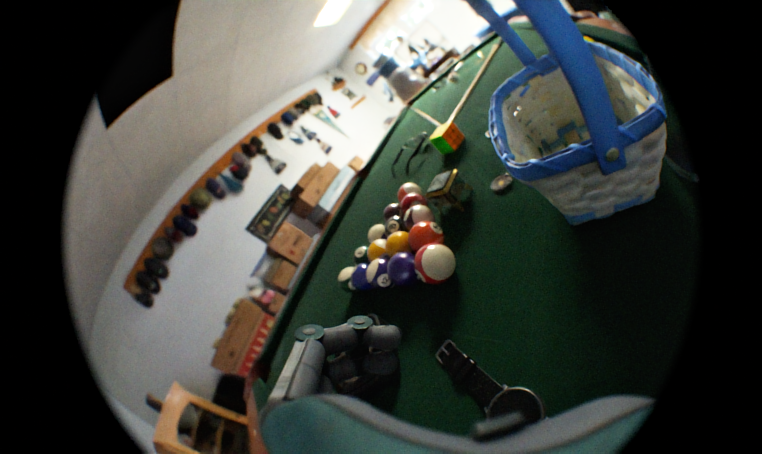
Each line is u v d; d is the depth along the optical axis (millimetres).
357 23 2395
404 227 375
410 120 1249
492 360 159
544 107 188
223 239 1758
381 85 3625
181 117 1068
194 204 1593
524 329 153
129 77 350
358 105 3554
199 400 1000
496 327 176
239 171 1936
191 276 1478
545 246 179
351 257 598
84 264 490
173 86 764
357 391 212
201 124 1394
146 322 1066
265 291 1672
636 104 69
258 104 2161
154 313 1148
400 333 109
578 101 61
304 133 2638
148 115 709
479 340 182
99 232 643
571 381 95
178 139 1204
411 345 245
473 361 166
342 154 2999
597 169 89
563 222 173
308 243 1959
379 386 212
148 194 1166
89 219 495
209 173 1756
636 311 78
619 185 93
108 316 770
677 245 57
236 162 1927
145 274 1112
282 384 61
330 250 837
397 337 102
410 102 1789
